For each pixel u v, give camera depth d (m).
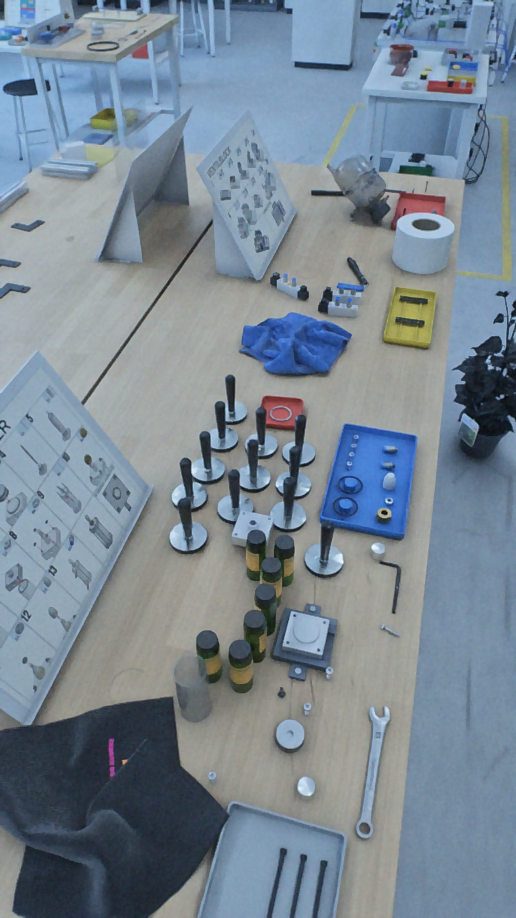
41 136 4.986
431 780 1.641
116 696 0.917
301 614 0.981
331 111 5.381
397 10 4.321
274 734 0.878
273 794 0.824
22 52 3.578
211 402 1.378
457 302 3.256
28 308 1.646
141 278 1.751
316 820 0.803
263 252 1.783
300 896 0.744
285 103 5.537
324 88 5.839
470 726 1.738
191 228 1.963
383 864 0.769
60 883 0.753
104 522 1.076
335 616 1.008
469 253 3.621
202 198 2.118
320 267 1.790
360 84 5.922
